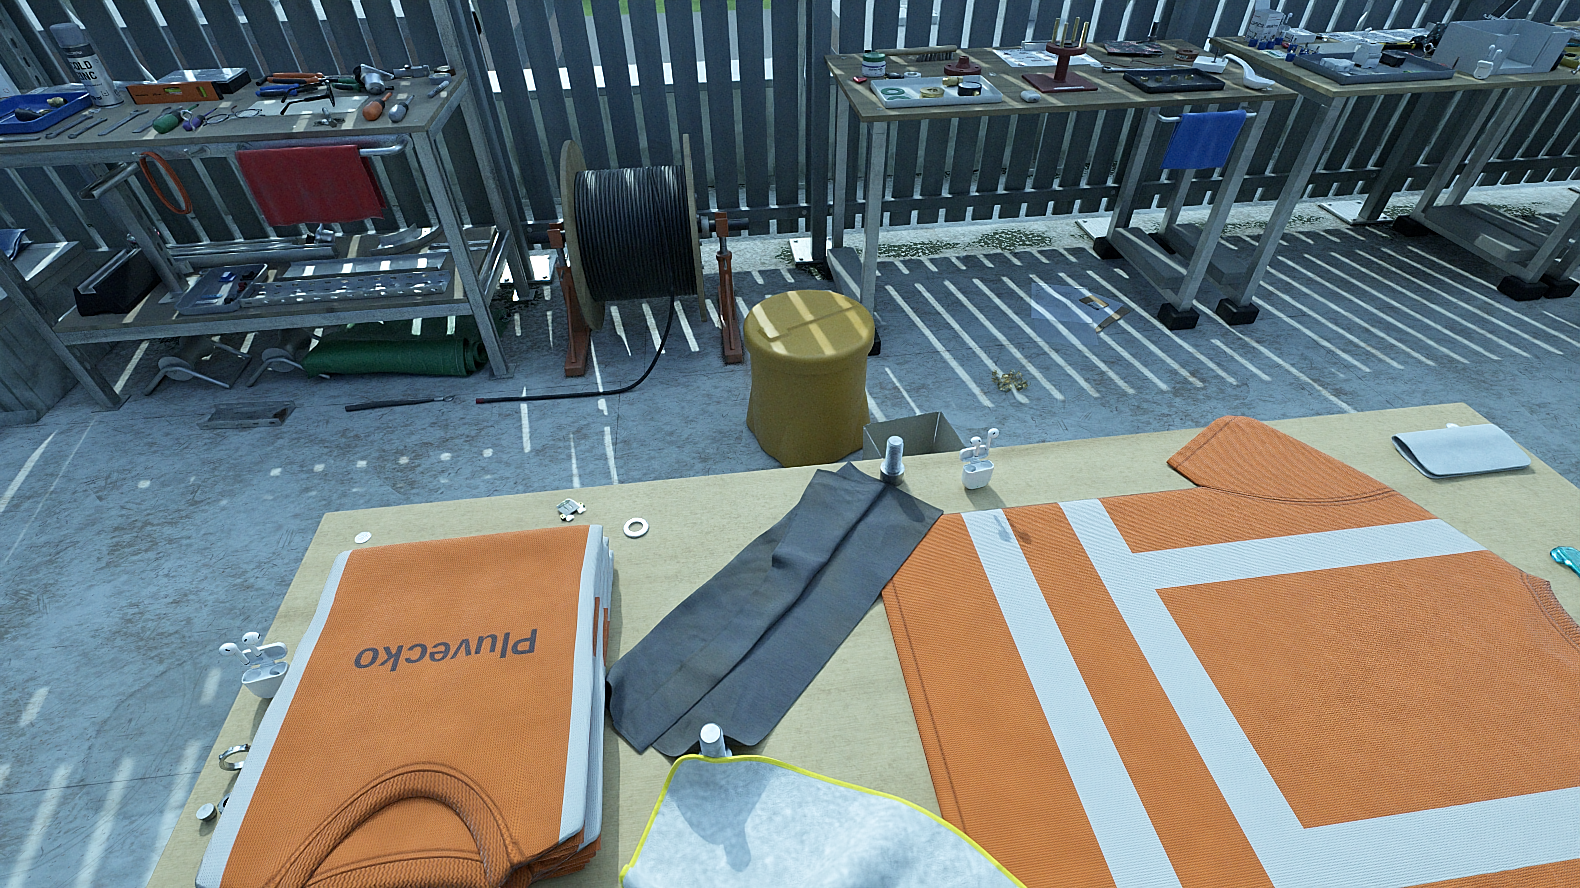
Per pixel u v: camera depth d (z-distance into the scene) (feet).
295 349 7.988
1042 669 2.329
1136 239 9.287
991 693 2.269
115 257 7.442
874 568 2.630
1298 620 2.459
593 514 2.876
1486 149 9.668
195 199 8.618
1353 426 3.234
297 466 6.968
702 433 7.277
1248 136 7.197
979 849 1.915
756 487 2.981
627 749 2.160
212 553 6.164
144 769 4.783
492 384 7.925
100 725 5.016
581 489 2.981
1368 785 2.047
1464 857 1.907
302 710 2.049
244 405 7.611
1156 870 1.890
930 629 2.445
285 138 6.133
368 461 7.012
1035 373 7.984
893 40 8.466
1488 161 10.502
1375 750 2.122
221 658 5.402
